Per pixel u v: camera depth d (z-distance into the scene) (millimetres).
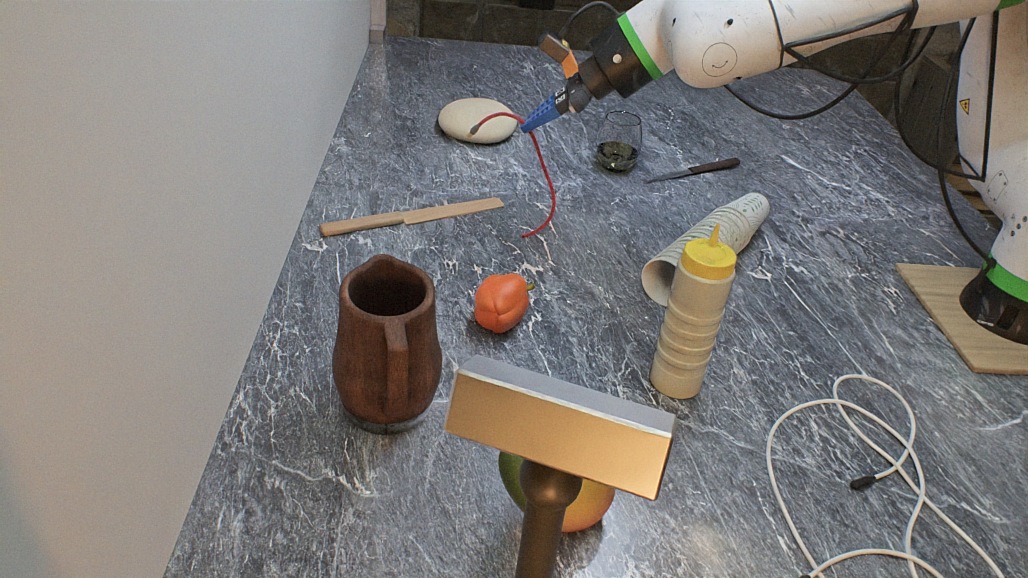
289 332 1064
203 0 768
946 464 973
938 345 1176
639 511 870
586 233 1348
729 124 1804
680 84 1989
